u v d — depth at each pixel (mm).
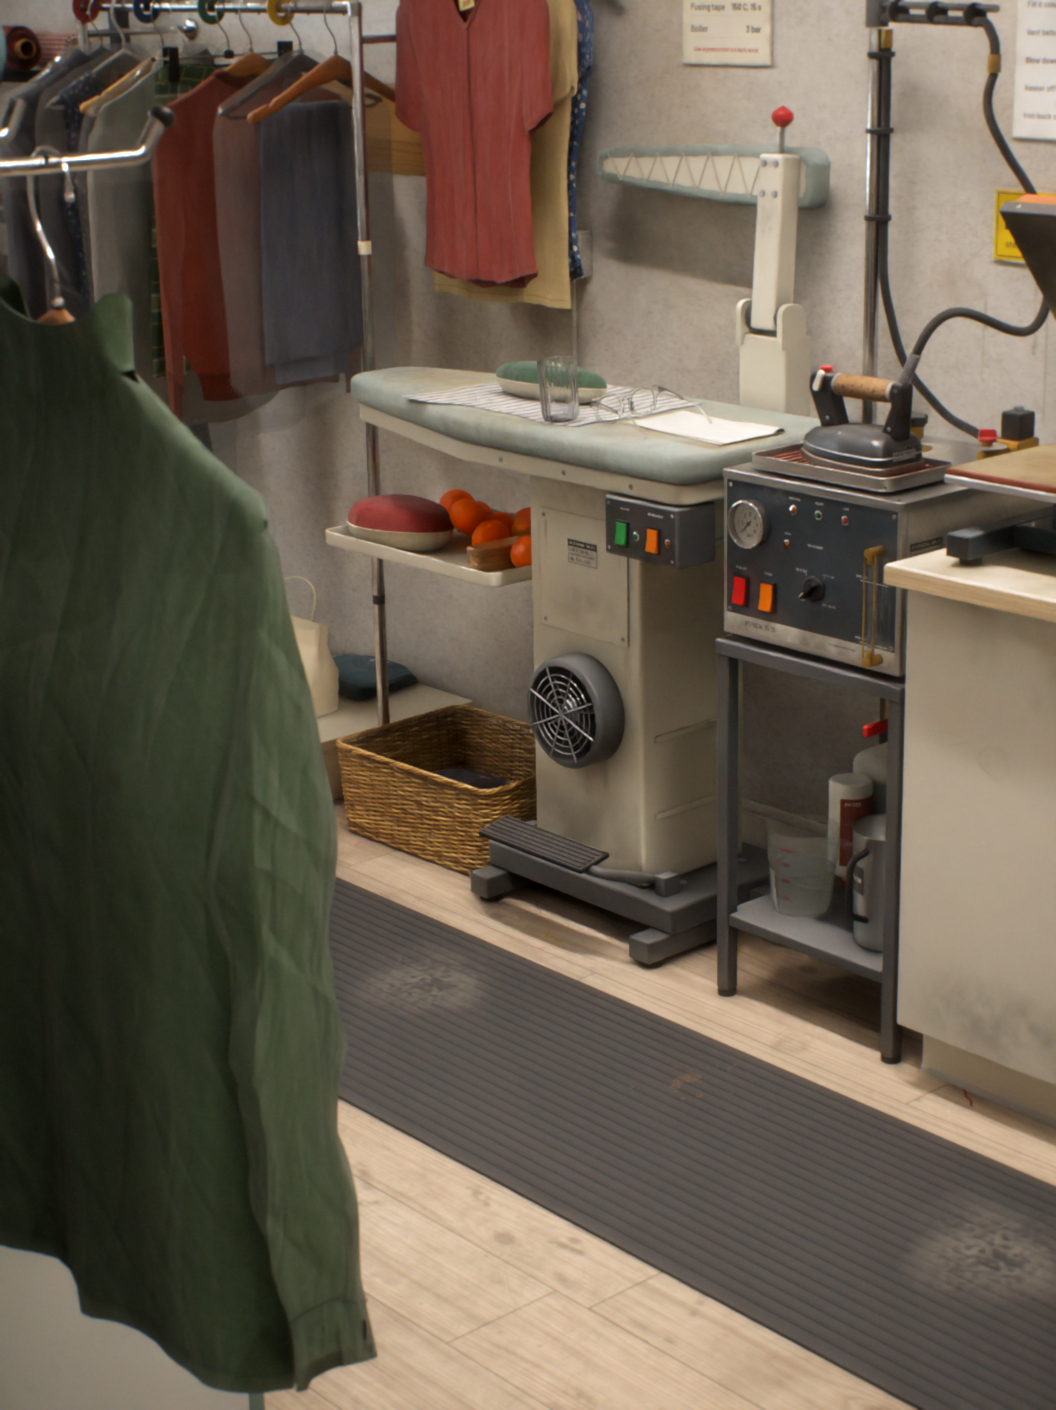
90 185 5006
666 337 4591
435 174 4661
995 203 3948
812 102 4201
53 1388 2089
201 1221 1642
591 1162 3507
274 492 5674
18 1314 2048
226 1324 1653
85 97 5195
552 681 4301
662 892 4214
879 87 3980
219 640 1505
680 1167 3487
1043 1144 3540
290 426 5570
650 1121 3625
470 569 4329
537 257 4598
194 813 1543
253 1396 2247
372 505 4574
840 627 3690
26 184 5232
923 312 4115
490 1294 3180
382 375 4616
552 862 4199
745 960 4201
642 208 4567
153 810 1564
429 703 5208
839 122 4166
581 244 4669
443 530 4524
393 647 5451
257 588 1475
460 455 4260
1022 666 3374
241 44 5403
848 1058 3825
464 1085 3753
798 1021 3960
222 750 1518
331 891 1561
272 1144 1571
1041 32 3813
